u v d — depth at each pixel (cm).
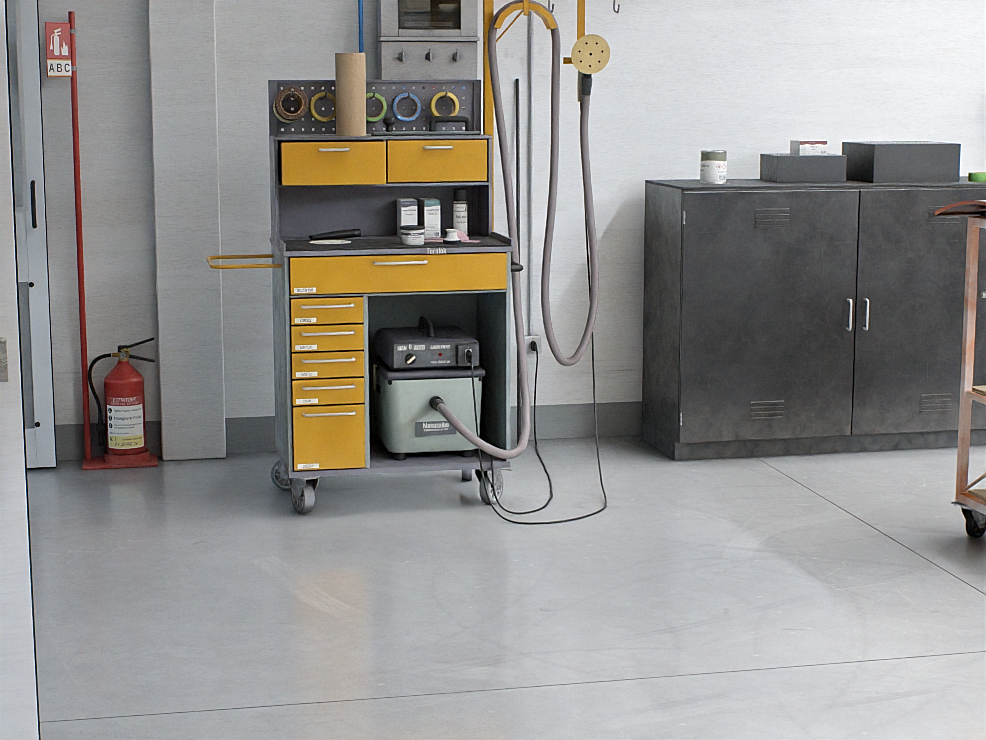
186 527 599.1
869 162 710.1
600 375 747.4
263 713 422.9
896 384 712.5
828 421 708.8
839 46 746.0
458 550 570.0
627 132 732.4
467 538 584.9
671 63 731.6
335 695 435.4
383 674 450.9
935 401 717.0
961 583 531.3
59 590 524.7
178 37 677.8
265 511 621.5
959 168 716.9
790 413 704.7
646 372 737.3
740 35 735.9
